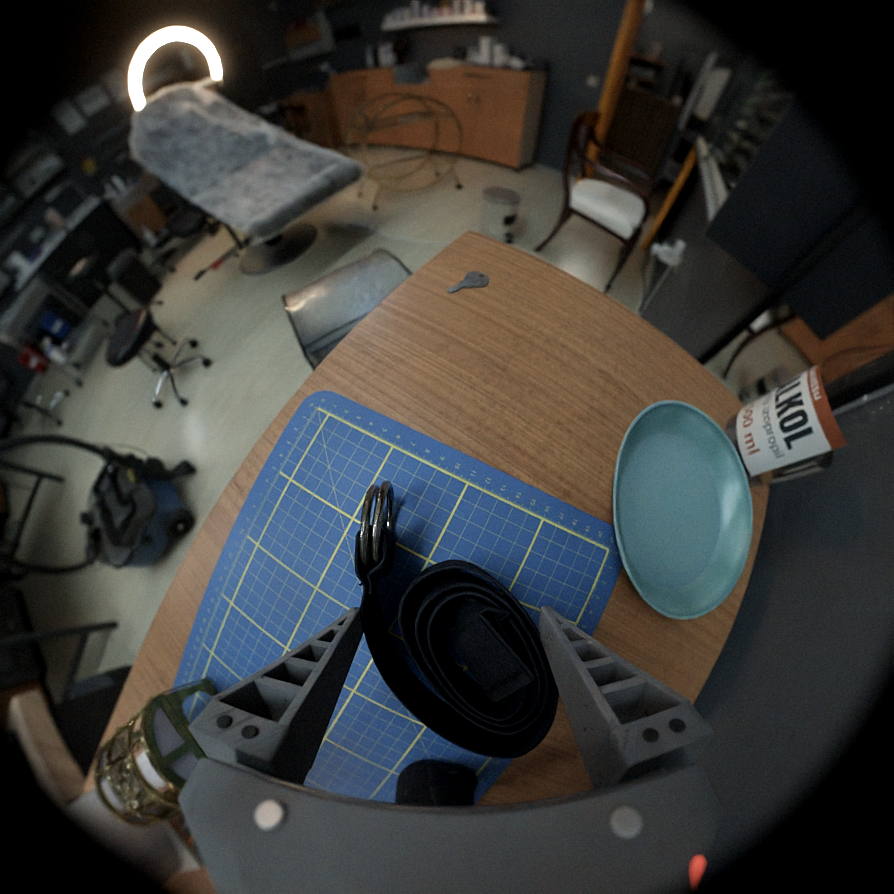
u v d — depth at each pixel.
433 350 0.207
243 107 1.844
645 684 0.056
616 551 0.158
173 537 0.960
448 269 0.233
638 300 1.350
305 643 0.089
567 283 0.227
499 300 0.220
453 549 0.164
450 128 1.689
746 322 0.290
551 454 0.182
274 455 0.185
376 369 0.204
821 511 0.107
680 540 0.153
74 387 1.448
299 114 2.004
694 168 0.991
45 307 1.413
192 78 1.106
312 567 0.163
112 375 1.410
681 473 0.167
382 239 1.537
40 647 0.754
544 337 0.208
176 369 1.230
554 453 0.182
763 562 0.148
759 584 0.141
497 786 0.114
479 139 1.690
